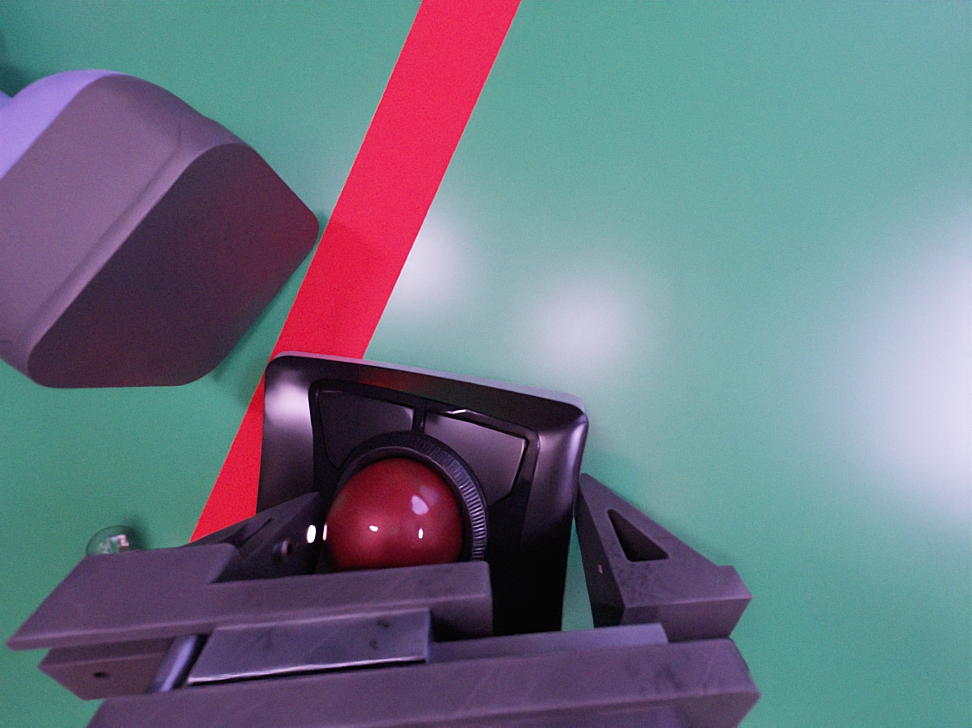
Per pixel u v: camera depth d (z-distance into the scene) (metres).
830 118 0.139
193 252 0.108
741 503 0.144
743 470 0.144
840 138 0.139
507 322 0.151
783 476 0.143
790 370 0.142
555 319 0.150
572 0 0.147
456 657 0.070
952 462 0.138
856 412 0.140
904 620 0.140
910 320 0.138
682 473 0.146
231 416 0.163
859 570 0.141
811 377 0.141
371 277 0.156
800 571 0.143
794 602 0.143
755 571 0.145
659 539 0.108
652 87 0.144
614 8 0.145
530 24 0.148
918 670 0.140
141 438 0.167
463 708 0.058
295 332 0.160
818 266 0.140
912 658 0.140
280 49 0.158
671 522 0.147
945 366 0.137
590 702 0.058
